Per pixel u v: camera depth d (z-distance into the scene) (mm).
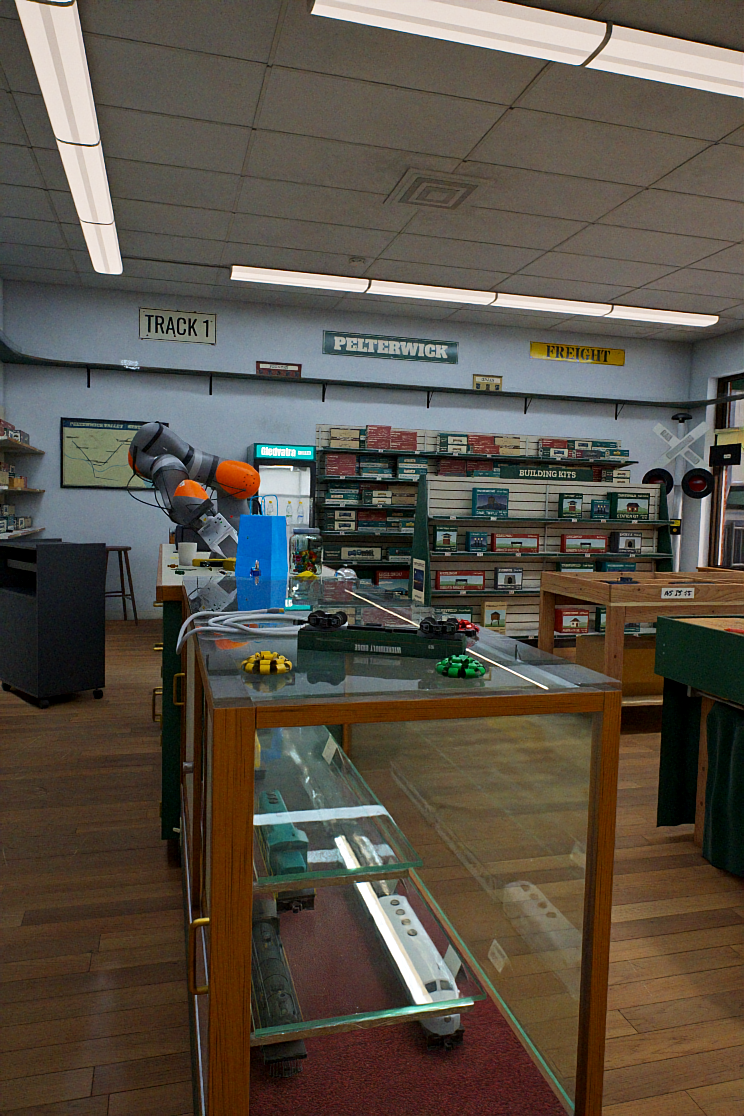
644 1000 1826
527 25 3029
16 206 5228
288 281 6565
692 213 5054
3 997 1777
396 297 7258
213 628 1320
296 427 7751
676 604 3965
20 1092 1495
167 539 7500
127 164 4530
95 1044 1631
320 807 2039
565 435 8533
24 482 6760
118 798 2980
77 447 7222
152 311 7314
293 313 7664
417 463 7800
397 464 7811
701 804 2658
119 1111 1455
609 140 4090
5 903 2189
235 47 3340
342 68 3480
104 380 7250
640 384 8732
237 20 3153
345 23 3155
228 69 3511
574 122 3910
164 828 2400
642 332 8414
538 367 8392
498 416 8310
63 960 1925
